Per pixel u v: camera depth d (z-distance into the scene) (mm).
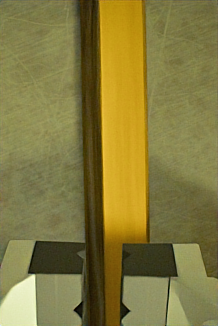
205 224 336
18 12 317
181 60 327
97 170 307
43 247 135
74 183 327
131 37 300
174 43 326
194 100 330
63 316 129
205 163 333
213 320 108
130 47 300
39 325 130
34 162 324
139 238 308
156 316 129
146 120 312
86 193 322
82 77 320
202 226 336
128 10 298
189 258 132
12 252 133
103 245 308
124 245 137
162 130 329
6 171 323
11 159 323
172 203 333
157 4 324
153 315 129
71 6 319
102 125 302
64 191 327
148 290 126
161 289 126
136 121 303
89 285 320
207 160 333
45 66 321
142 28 300
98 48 300
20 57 319
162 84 327
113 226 306
